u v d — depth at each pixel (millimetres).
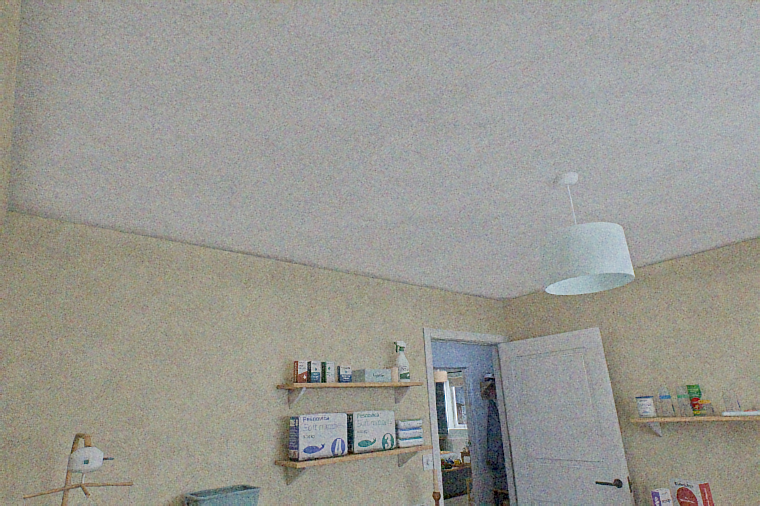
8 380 1604
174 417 1925
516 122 1354
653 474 2712
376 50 1053
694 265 2749
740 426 2432
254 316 2303
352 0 919
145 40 989
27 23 927
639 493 2751
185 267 2144
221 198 1740
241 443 2077
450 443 10525
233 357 2170
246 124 1300
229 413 2081
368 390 2637
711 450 2513
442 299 3310
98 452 1334
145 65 1060
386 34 1008
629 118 1360
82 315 1812
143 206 1772
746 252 2556
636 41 1061
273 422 2206
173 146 1387
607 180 1750
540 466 3123
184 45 1009
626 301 3025
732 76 1194
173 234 2061
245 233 2092
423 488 2691
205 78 1112
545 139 1451
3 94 942
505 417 3460
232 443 2051
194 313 2109
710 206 2048
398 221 2043
